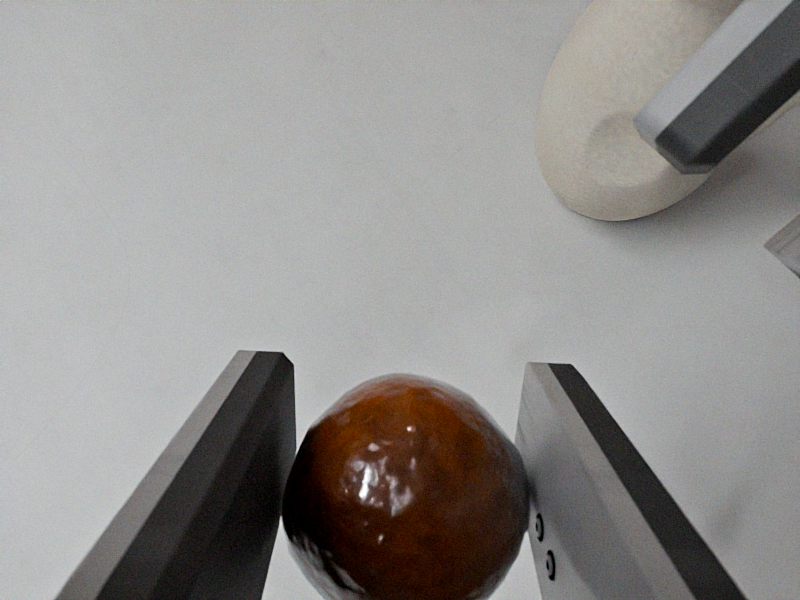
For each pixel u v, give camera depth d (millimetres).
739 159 295
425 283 282
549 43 323
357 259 288
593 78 208
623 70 197
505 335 272
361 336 275
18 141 318
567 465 70
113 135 316
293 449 95
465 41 325
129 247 295
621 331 271
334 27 332
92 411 270
